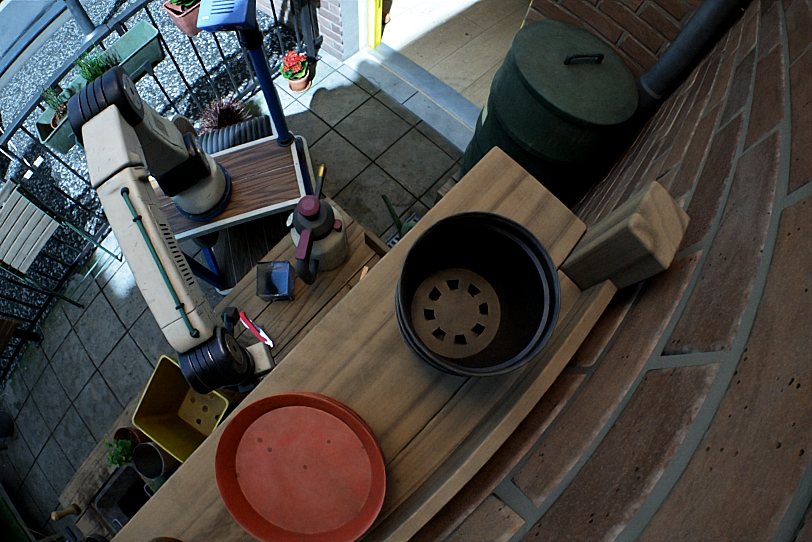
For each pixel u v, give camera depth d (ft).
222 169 3.502
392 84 7.203
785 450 0.235
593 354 0.971
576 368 1.025
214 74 7.170
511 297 0.883
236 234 5.799
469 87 7.282
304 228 2.591
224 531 0.888
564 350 0.918
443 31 7.671
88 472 2.668
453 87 7.259
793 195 0.481
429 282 0.950
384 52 7.398
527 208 1.167
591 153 3.173
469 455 0.856
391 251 1.114
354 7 6.156
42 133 3.292
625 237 0.810
